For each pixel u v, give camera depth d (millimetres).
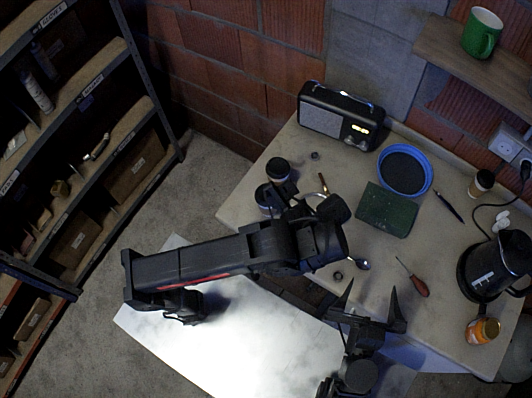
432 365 1016
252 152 1985
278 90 1375
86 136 1605
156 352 899
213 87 1647
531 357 1107
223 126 1931
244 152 2048
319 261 539
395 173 1032
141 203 2044
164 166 1999
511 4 529
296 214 619
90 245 1803
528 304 1382
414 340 854
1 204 1312
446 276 896
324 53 1057
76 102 1202
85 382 1611
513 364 1147
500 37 620
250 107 1607
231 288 967
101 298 1815
